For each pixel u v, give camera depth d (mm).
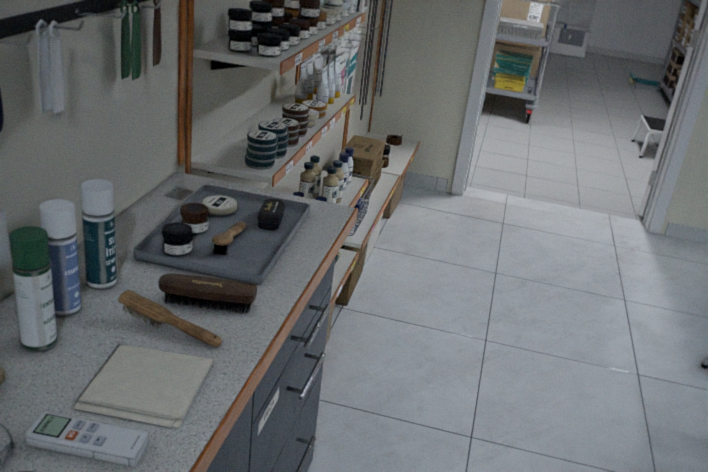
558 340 2983
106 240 1251
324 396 2501
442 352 2816
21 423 970
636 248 3885
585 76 7662
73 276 1181
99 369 1091
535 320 3105
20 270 1045
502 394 2620
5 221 1086
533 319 3111
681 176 3937
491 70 6381
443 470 2244
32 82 1158
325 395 2506
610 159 5214
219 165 1819
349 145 3303
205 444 977
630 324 3162
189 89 1721
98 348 1136
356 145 3314
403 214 3941
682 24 6898
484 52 3909
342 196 2492
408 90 4107
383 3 3666
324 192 2350
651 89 7479
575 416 2551
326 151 3271
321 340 1826
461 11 3864
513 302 3222
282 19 1918
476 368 2746
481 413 2511
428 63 4018
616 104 6715
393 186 3417
